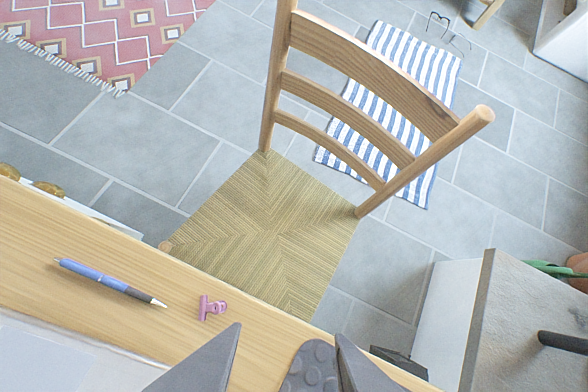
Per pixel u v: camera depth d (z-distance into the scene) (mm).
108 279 314
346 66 437
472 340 809
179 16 1362
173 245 620
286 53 457
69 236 329
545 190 1495
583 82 1866
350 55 415
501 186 1442
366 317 1092
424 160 460
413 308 1140
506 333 811
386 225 1235
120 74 1201
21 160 1020
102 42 1232
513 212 1405
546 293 881
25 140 1045
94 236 334
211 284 344
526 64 1809
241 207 677
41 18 1209
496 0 1635
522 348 806
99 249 331
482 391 745
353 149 1320
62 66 1165
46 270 314
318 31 403
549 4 2021
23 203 331
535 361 802
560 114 1718
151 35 1295
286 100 1338
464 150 1469
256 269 638
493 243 1321
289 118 596
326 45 419
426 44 1662
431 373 924
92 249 330
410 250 1220
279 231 686
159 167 1113
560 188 1521
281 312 352
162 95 1215
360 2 1675
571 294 899
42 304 304
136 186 1072
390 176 1311
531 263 1202
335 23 1573
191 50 1319
